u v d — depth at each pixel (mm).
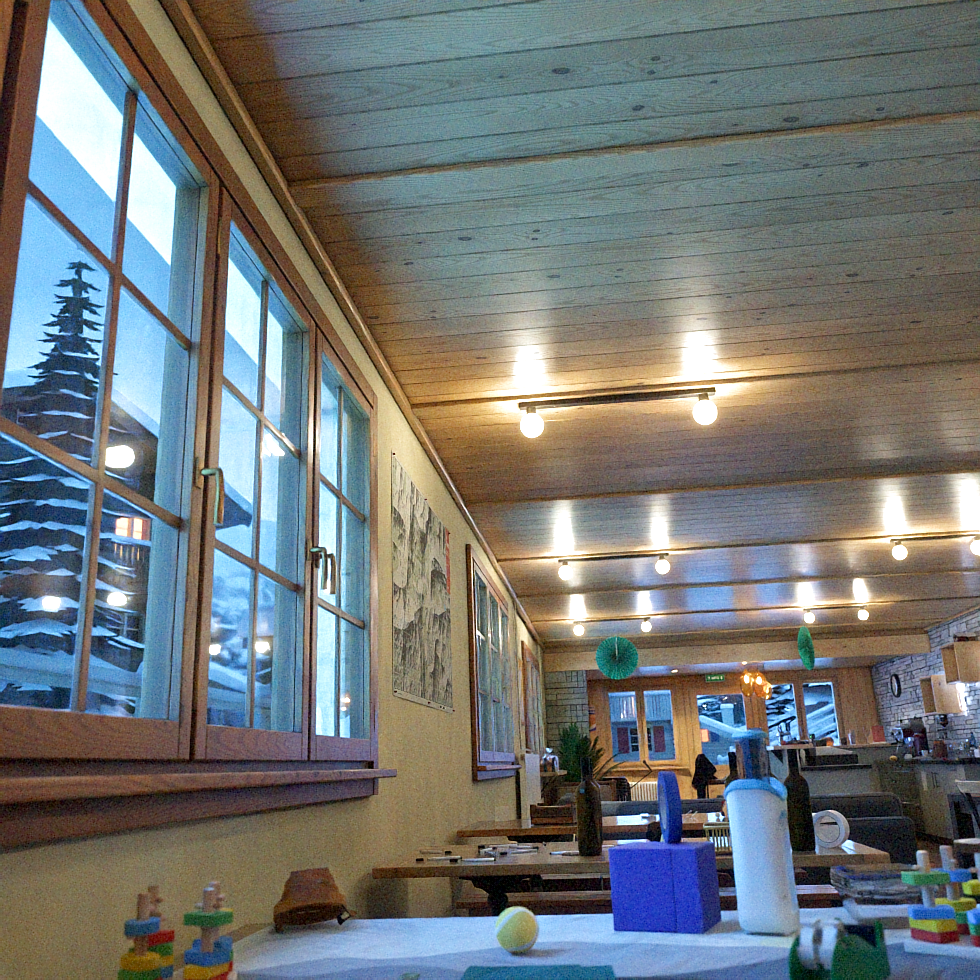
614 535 6434
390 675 3433
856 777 9416
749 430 4469
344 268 2892
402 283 2995
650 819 4574
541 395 3926
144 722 1504
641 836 6288
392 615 3535
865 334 3489
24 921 1220
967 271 3055
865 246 2881
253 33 1961
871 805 6318
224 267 1983
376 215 2623
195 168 1873
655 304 3198
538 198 2574
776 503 5782
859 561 7637
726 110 2253
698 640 12230
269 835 2114
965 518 6345
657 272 2989
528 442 4516
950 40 2053
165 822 1568
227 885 1867
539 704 11483
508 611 8105
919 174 2530
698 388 3880
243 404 2104
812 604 9736
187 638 1683
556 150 2375
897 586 8871
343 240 2740
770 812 1516
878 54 2091
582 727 12114
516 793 7715
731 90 2184
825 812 2877
